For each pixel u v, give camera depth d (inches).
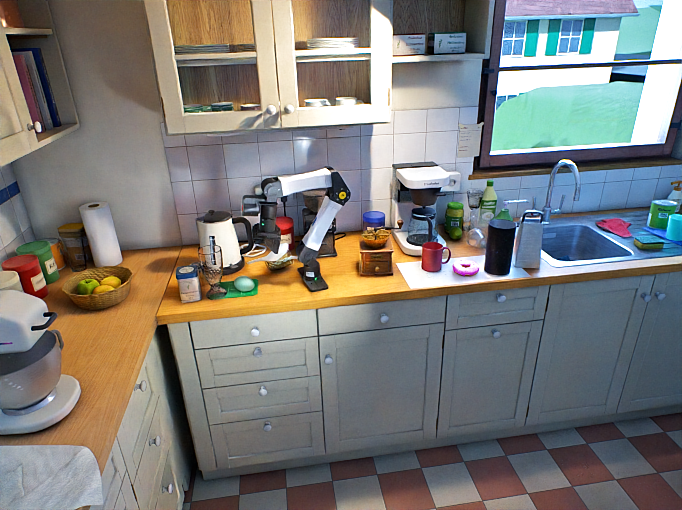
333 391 75.37
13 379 42.83
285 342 70.12
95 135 76.22
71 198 79.80
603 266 73.60
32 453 43.24
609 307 76.84
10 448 43.85
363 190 86.51
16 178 77.19
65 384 49.86
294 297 67.68
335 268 75.67
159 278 74.30
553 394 83.33
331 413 77.24
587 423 90.36
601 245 85.11
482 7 70.01
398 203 82.10
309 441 79.49
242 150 80.32
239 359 70.51
